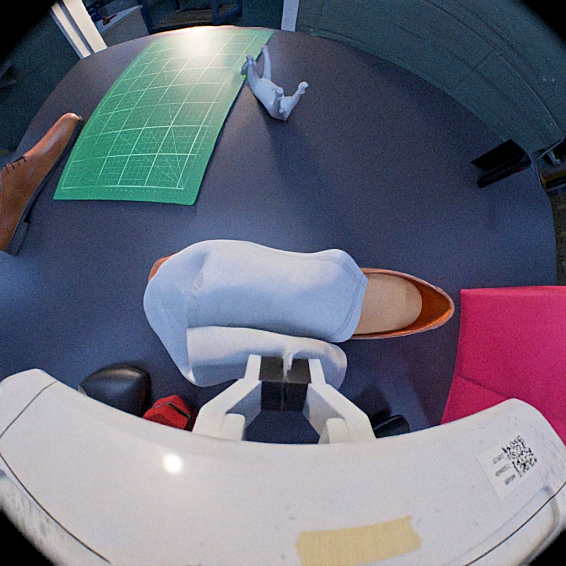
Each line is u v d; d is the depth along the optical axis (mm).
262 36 235
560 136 161
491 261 276
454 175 269
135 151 214
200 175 224
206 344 134
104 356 209
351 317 142
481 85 237
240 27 233
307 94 244
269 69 189
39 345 189
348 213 245
